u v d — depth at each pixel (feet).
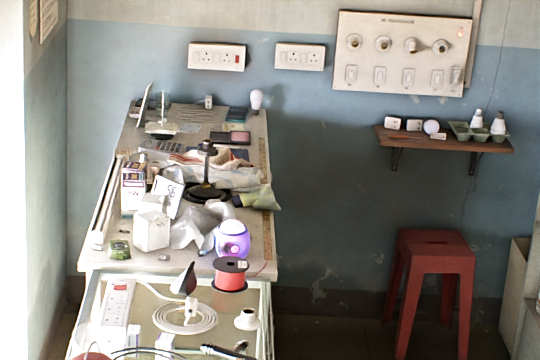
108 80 13.358
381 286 14.472
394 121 13.398
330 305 14.565
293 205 14.017
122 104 13.475
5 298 11.330
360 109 13.550
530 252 13.150
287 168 13.826
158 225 9.205
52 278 13.063
